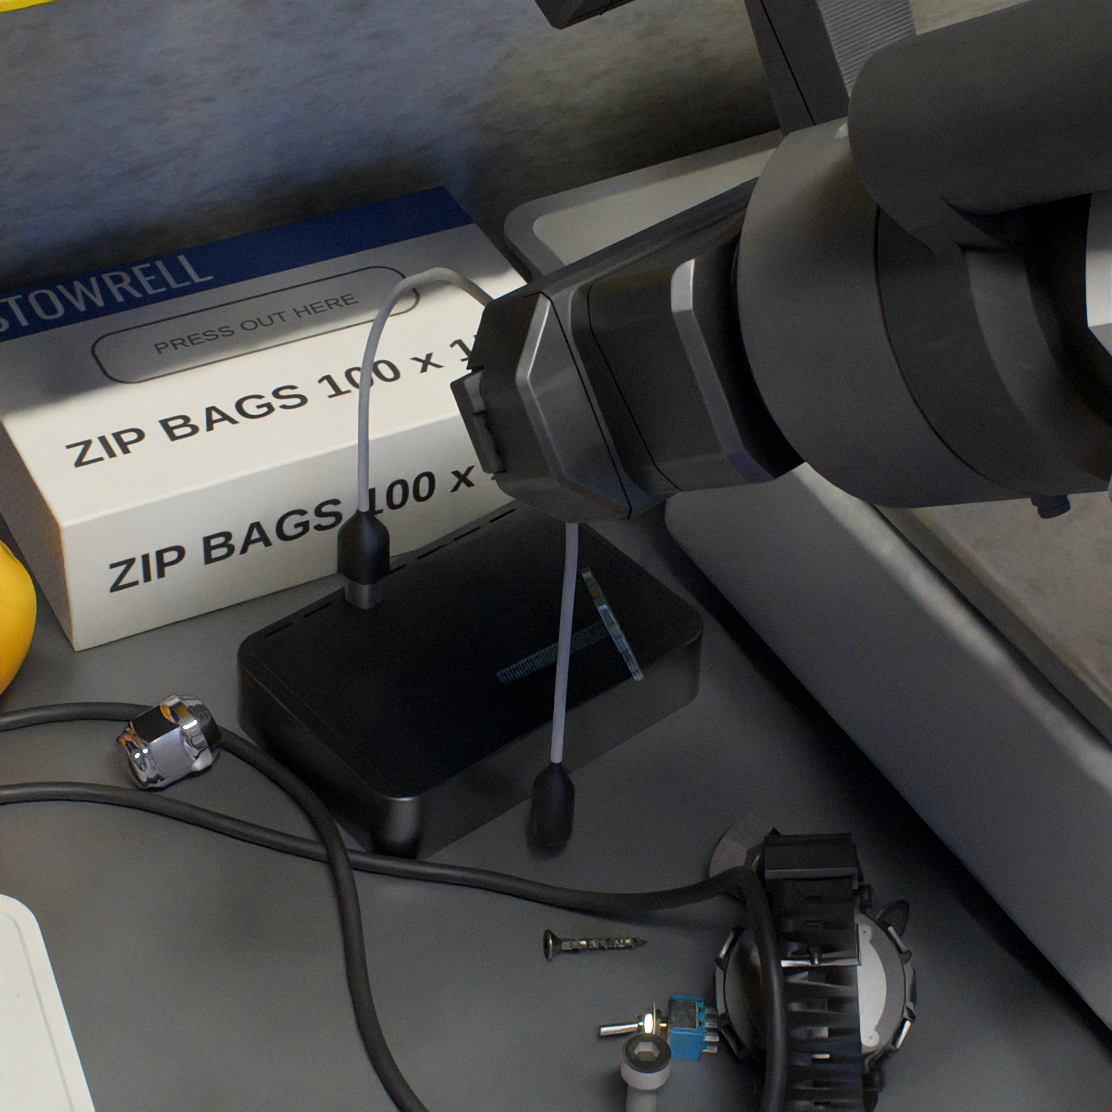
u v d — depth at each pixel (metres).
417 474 0.819
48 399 0.807
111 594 0.788
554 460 0.541
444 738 0.737
